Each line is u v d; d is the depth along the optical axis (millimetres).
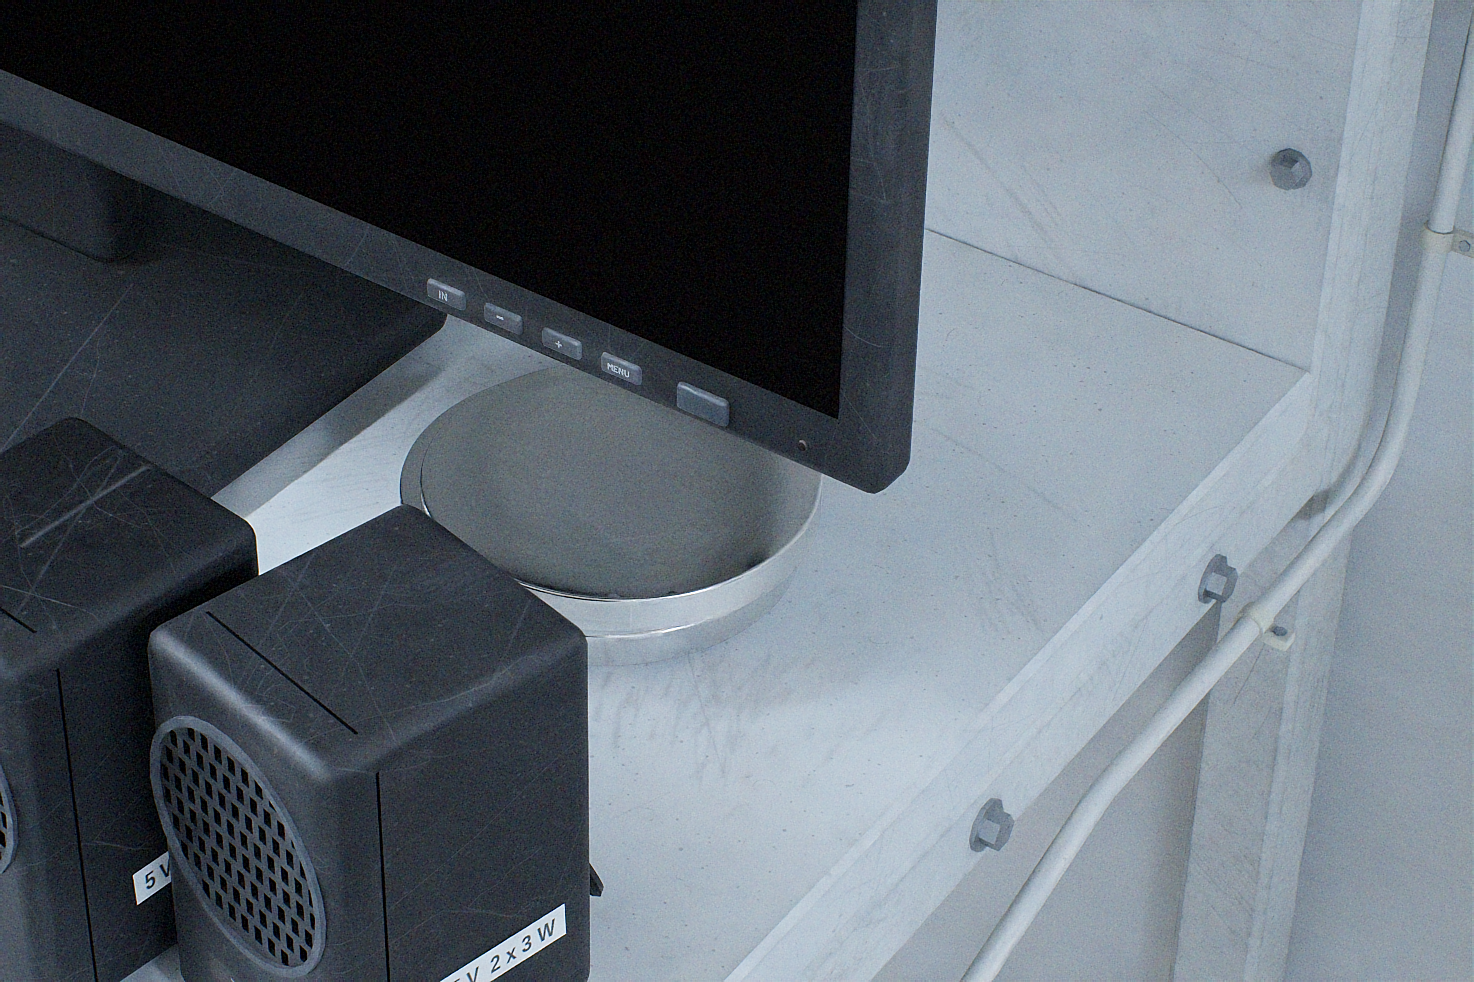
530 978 772
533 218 816
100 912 771
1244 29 947
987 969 890
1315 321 982
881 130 742
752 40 750
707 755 859
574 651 730
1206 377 987
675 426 914
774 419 803
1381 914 1172
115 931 778
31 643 724
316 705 710
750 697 876
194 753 732
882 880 852
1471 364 1041
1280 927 1159
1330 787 1157
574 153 798
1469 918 1151
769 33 746
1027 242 1027
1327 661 1098
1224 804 1121
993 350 995
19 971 772
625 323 816
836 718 870
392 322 976
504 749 728
